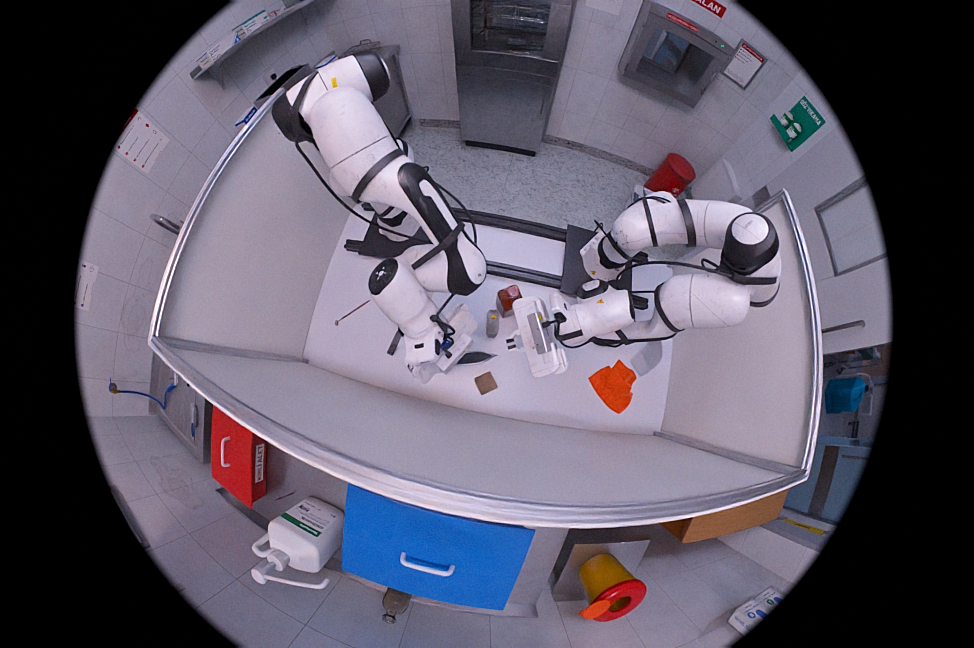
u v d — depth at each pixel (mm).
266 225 562
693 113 1084
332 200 842
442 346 531
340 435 324
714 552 637
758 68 441
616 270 806
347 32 935
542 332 529
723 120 984
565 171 1867
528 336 605
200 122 524
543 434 662
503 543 434
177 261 290
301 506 506
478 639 357
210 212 357
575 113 1539
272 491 579
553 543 569
